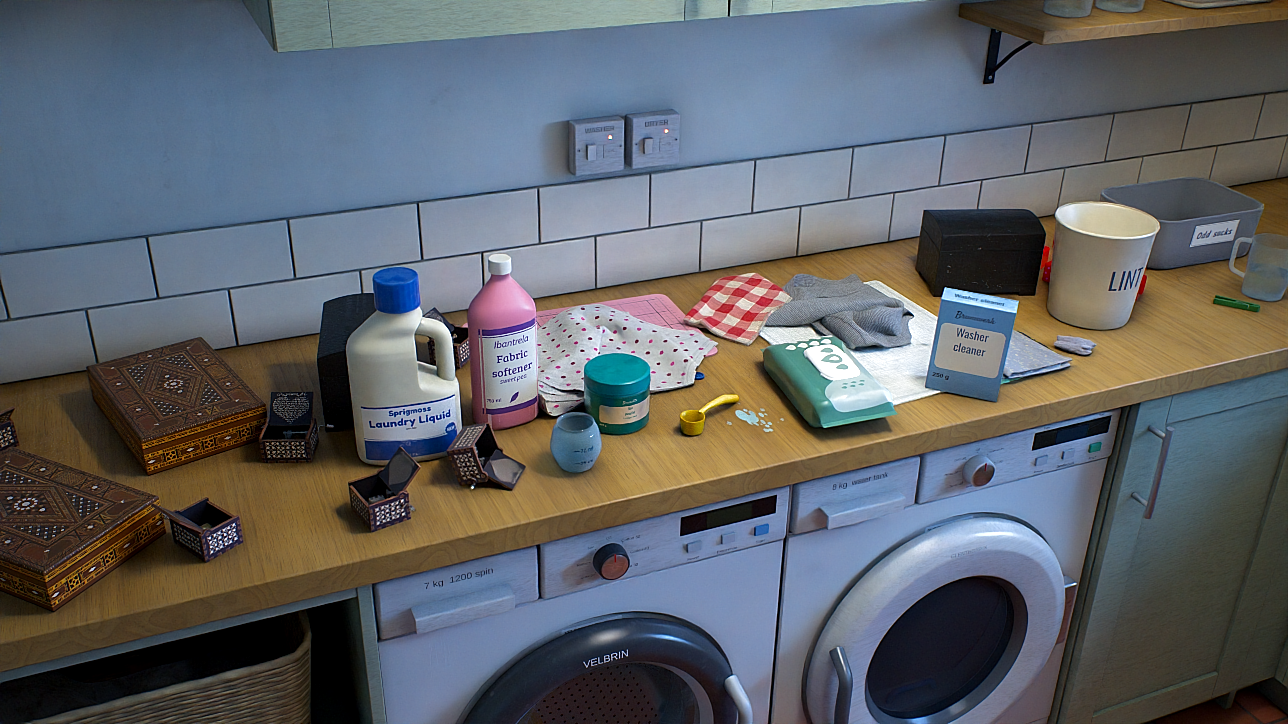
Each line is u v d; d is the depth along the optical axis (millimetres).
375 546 1453
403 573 1463
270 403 1636
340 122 1819
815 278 2140
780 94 2097
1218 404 1977
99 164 1712
